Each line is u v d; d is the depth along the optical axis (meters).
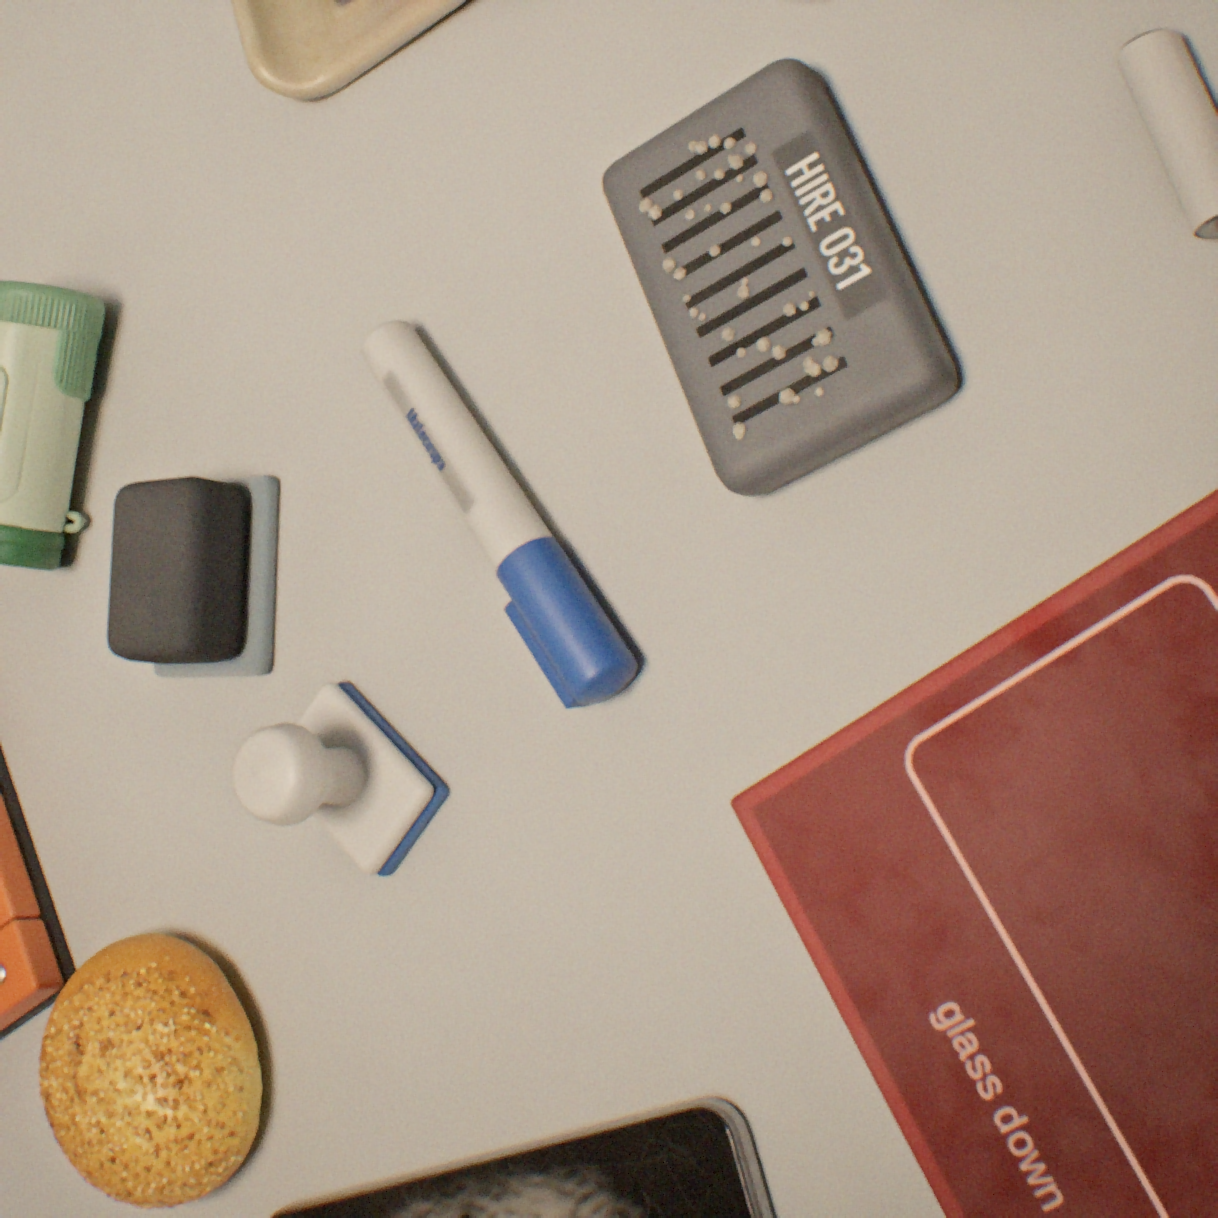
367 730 0.549
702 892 0.493
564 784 0.522
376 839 0.540
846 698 0.480
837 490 0.492
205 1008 0.553
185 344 0.635
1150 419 0.449
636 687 0.515
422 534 0.565
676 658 0.510
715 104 0.513
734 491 0.494
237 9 0.621
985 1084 0.438
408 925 0.543
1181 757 0.427
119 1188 0.550
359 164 0.605
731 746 0.496
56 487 0.632
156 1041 0.546
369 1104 0.539
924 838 0.457
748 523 0.505
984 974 0.443
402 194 0.593
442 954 0.534
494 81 0.580
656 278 0.513
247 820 0.583
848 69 0.512
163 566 0.576
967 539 0.470
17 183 0.698
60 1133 0.562
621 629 0.521
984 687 0.456
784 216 0.494
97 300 0.642
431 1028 0.532
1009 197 0.480
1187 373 0.446
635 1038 0.496
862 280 0.478
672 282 0.509
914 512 0.479
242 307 0.623
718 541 0.509
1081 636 0.444
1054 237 0.471
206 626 0.571
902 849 0.460
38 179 0.692
